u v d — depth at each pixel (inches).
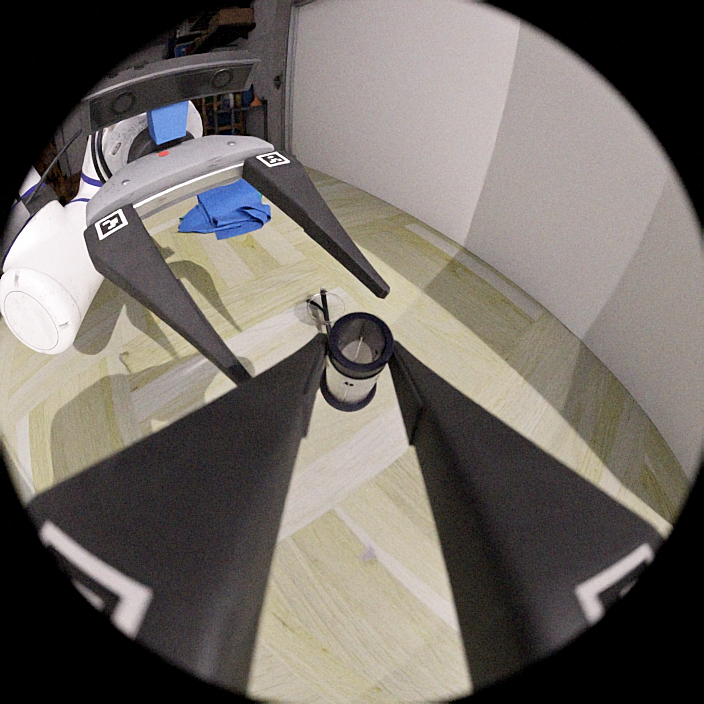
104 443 8.79
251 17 48.40
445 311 15.71
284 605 6.40
